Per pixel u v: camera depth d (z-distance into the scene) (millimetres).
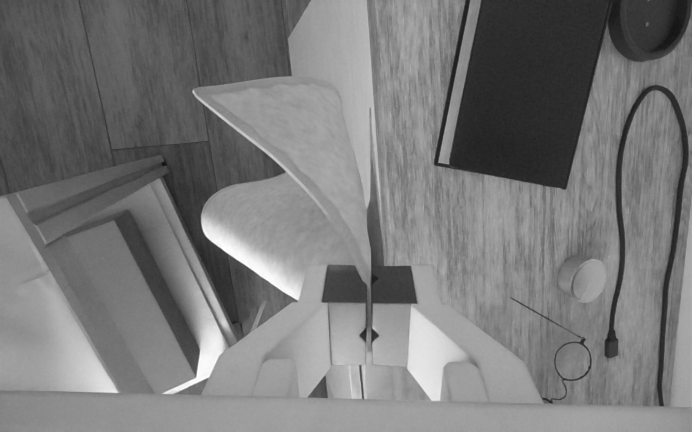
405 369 415
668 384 545
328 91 168
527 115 364
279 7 884
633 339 507
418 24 350
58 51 784
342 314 85
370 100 384
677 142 465
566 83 370
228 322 849
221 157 908
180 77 854
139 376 345
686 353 525
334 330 87
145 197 742
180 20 834
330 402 52
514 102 358
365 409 50
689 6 411
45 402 52
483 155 359
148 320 688
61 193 335
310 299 84
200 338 822
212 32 855
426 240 393
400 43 348
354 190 116
